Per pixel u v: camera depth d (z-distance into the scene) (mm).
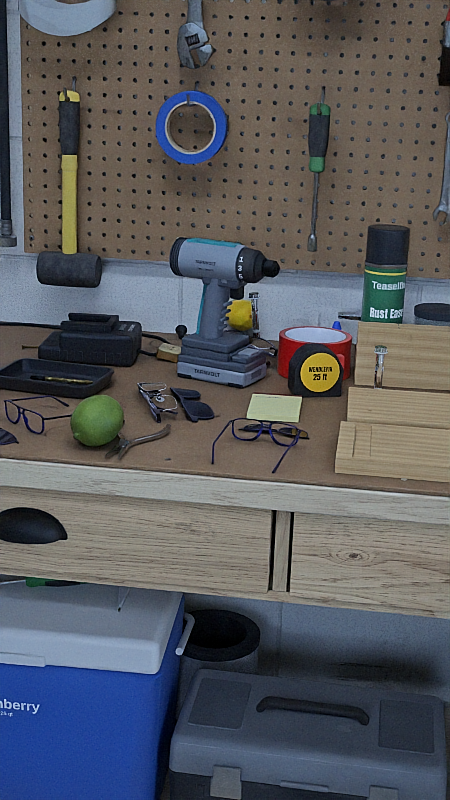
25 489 1420
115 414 1377
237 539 1398
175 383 1669
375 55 1781
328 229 1847
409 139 1787
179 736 1628
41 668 1587
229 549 1403
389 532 1366
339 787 1598
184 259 1657
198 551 1410
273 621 2098
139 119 1839
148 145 1854
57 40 1821
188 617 1862
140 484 1346
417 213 1818
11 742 1629
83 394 1572
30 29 1822
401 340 1671
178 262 1663
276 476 1322
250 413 1517
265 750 1606
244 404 1583
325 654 2102
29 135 1873
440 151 1785
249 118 1813
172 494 1343
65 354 1741
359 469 1335
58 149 1872
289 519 1396
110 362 1739
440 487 1308
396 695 1748
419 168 1798
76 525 1424
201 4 1730
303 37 1765
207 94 1779
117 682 1574
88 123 1853
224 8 1770
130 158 1860
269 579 1457
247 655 1913
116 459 1357
